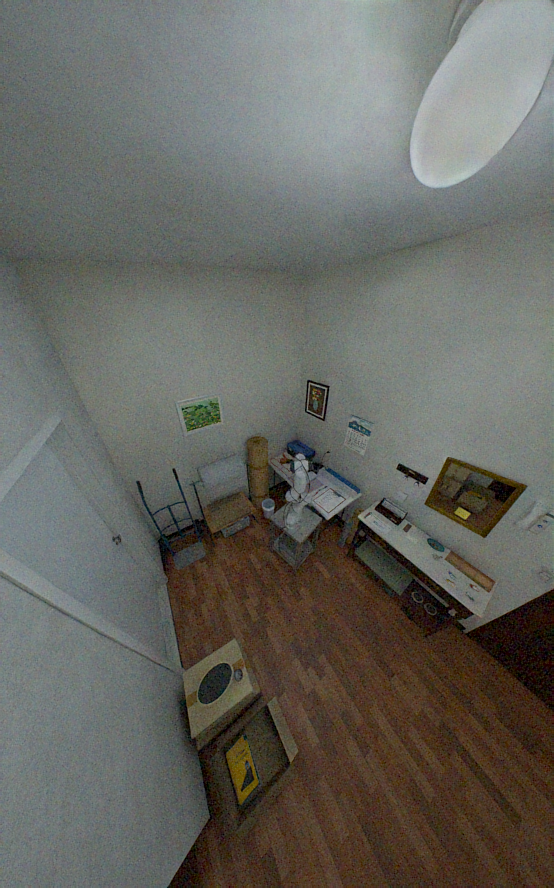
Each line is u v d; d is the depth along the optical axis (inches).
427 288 48.49
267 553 95.54
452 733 48.10
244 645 66.66
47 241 35.63
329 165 22.11
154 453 79.57
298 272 74.58
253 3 9.94
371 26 10.90
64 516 39.34
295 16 10.47
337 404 87.12
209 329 69.57
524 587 48.33
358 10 10.26
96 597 39.84
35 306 45.66
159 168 21.36
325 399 91.85
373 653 62.87
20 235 32.44
